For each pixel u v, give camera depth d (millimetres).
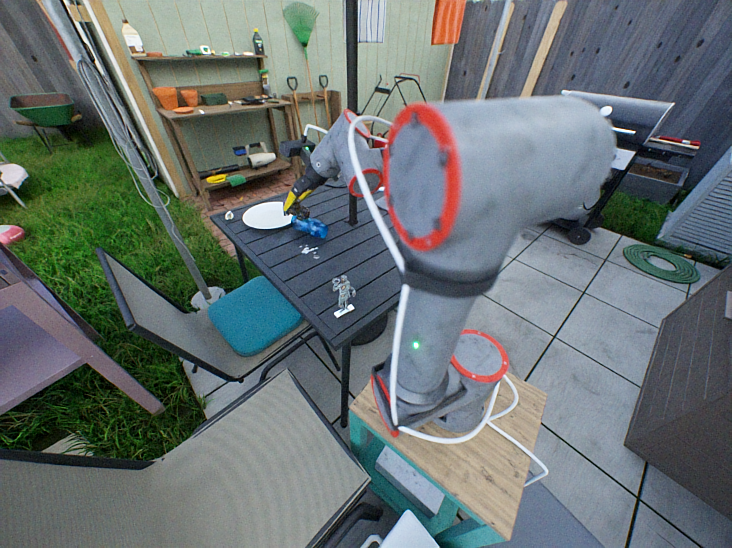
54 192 2876
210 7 2385
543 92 4010
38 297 776
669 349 1471
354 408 649
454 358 518
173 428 1262
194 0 2299
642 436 1170
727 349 1055
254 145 2946
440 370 395
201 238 2252
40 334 993
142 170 1269
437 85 4801
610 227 2701
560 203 233
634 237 2586
